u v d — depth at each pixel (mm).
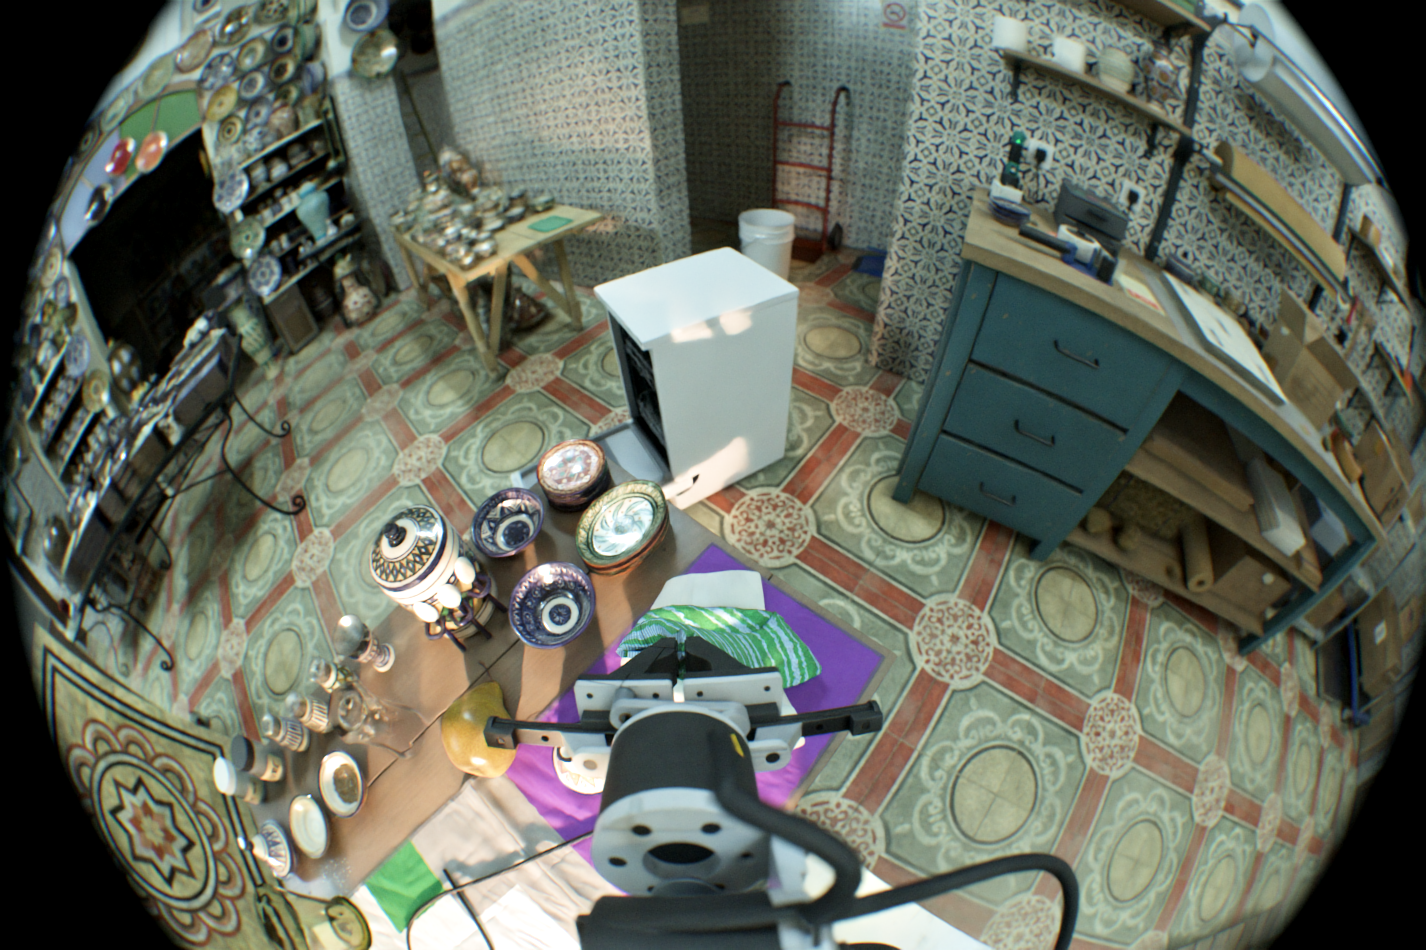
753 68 2101
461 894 255
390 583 343
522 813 326
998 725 937
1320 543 576
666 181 1822
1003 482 1128
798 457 1563
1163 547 1043
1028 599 1164
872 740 961
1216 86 331
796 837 54
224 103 885
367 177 2085
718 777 64
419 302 2622
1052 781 800
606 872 102
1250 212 439
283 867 183
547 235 1405
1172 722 788
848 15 1594
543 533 540
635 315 1005
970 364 969
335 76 1371
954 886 64
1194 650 917
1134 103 528
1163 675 901
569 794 344
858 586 1244
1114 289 688
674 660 231
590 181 1893
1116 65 502
